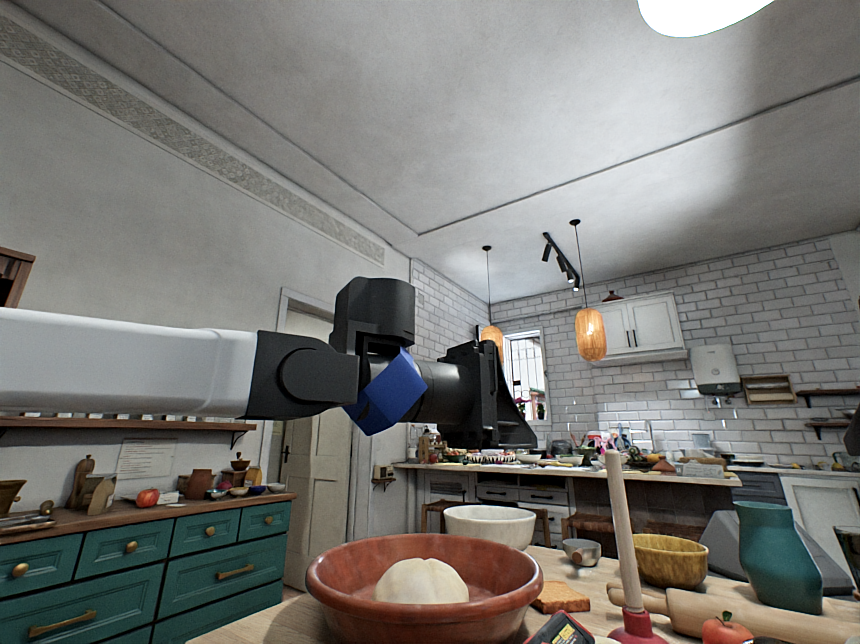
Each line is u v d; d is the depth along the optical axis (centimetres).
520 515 109.8
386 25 177.9
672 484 238.3
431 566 65.6
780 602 71.4
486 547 78.5
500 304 533.1
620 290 446.7
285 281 261.6
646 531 207.6
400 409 30.6
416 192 298.3
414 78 203.8
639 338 394.0
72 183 174.5
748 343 368.7
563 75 201.8
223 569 158.8
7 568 112.6
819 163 266.3
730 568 160.7
